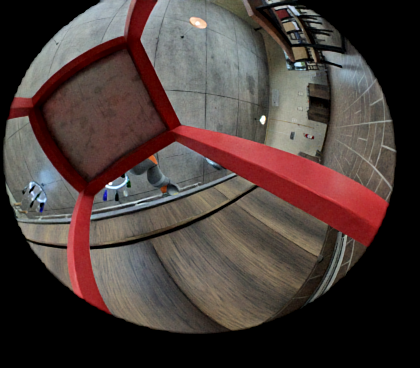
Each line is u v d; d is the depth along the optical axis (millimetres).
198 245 333
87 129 187
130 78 199
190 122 2530
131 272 166
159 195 2782
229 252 294
